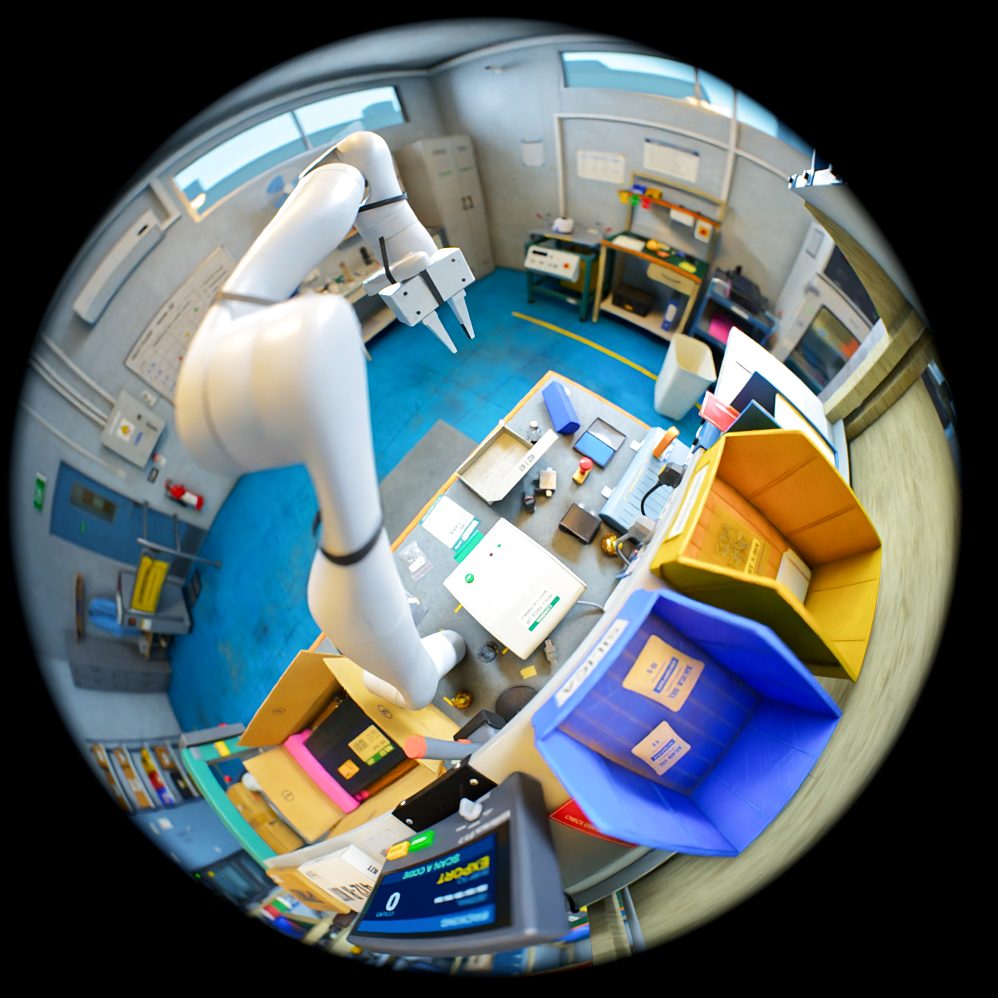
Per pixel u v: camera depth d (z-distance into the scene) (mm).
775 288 830
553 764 120
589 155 888
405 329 2443
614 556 640
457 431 1858
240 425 86
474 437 1824
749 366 279
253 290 97
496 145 1104
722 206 618
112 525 869
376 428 2003
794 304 601
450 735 484
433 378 2090
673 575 199
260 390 81
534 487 737
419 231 219
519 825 95
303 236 104
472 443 1806
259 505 1984
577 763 132
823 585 136
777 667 87
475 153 1263
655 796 107
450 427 1880
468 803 139
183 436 77
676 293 1486
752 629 93
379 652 211
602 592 615
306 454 107
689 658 180
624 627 179
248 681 1419
